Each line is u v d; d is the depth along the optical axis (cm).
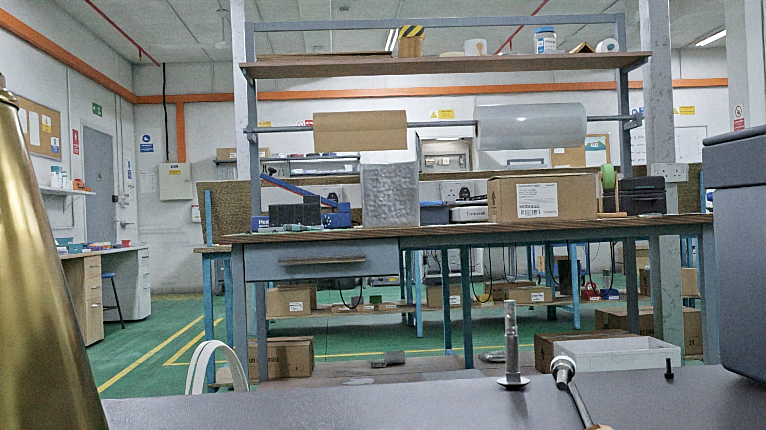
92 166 853.6
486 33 955.2
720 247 56.2
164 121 1044.7
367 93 1056.4
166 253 1042.6
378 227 272.3
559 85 1074.9
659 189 309.3
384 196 272.9
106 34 882.2
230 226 362.0
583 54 318.1
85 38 847.1
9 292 17.6
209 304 346.9
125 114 1000.2
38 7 711.9
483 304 600.4
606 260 1083.9
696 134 1093.9
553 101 1081.7
